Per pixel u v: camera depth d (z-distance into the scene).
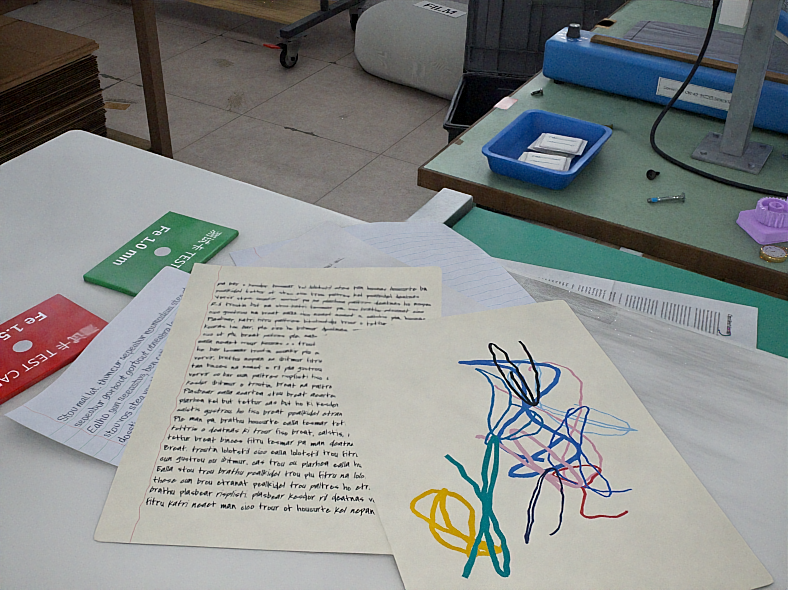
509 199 1.341
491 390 0.488
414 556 0.401
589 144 1.455
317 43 3.864
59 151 0.701
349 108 3.356
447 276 0.574
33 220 0.621
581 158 1.354
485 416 0.472
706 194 1.347
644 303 1.127
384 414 0.471
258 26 4.014
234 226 0.619
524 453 0.453
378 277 0.567
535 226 1.267
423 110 3.353
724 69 1.526
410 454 0.449
